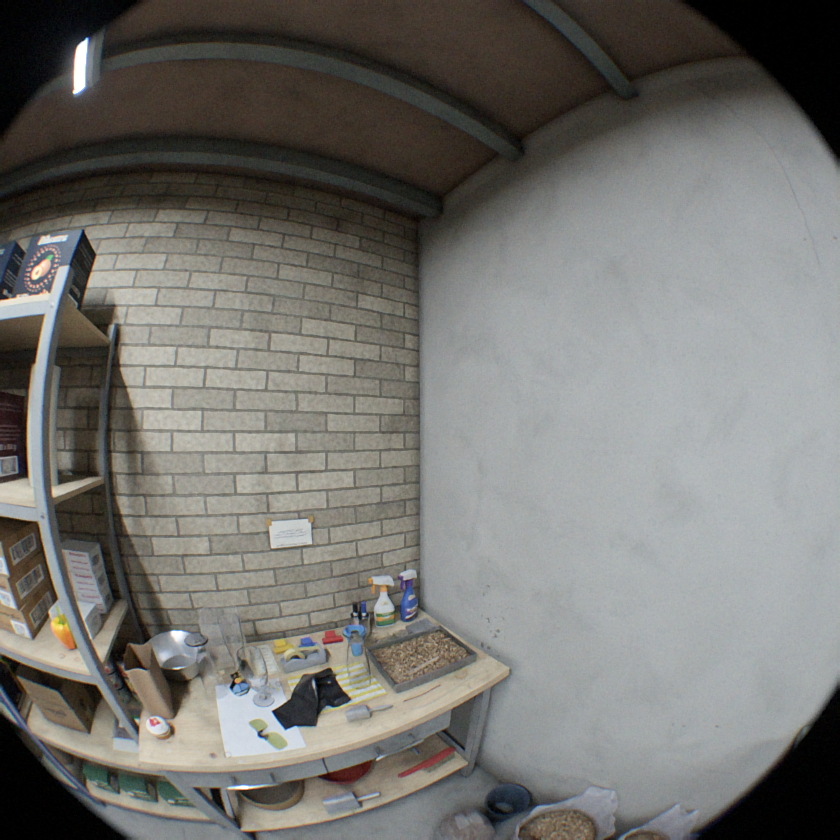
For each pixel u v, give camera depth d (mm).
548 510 772
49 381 318
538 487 805
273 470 979
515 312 873
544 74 445
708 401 429
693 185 354
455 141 813
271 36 284
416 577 1166
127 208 628
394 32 348
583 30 201
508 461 900
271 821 332
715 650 310
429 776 687
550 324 771
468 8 244
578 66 370
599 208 593
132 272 689
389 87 518
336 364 1112
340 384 1119
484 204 953
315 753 429
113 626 468
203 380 858
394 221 1260
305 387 1048
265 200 941
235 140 676
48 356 303
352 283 1149
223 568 858
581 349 695
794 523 230
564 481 735
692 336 450
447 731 1034
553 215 720
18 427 355
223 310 888
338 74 451
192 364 836
